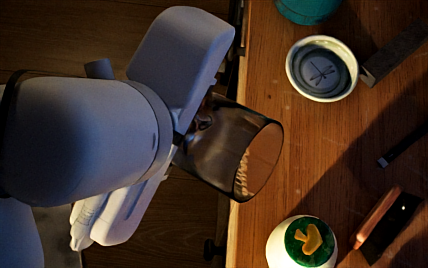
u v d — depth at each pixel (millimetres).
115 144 434
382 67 963
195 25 548
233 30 585
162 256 1656
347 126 953
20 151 415
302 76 965
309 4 956
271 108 952
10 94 414
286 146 933
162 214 1694
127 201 570
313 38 975
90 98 423
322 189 915
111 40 1859
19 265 443
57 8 1881
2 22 1850
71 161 408
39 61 1817
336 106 963
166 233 1677
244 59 1101
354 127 953
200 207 1709
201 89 594
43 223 977
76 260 962
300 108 957
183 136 562
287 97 961
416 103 976
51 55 1827
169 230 1681
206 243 1097
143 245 1661
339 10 1022
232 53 1085
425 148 951
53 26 1859
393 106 971
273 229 889
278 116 949
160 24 548
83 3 1894
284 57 984
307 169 924
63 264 958
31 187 415
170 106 548
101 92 445
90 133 410
